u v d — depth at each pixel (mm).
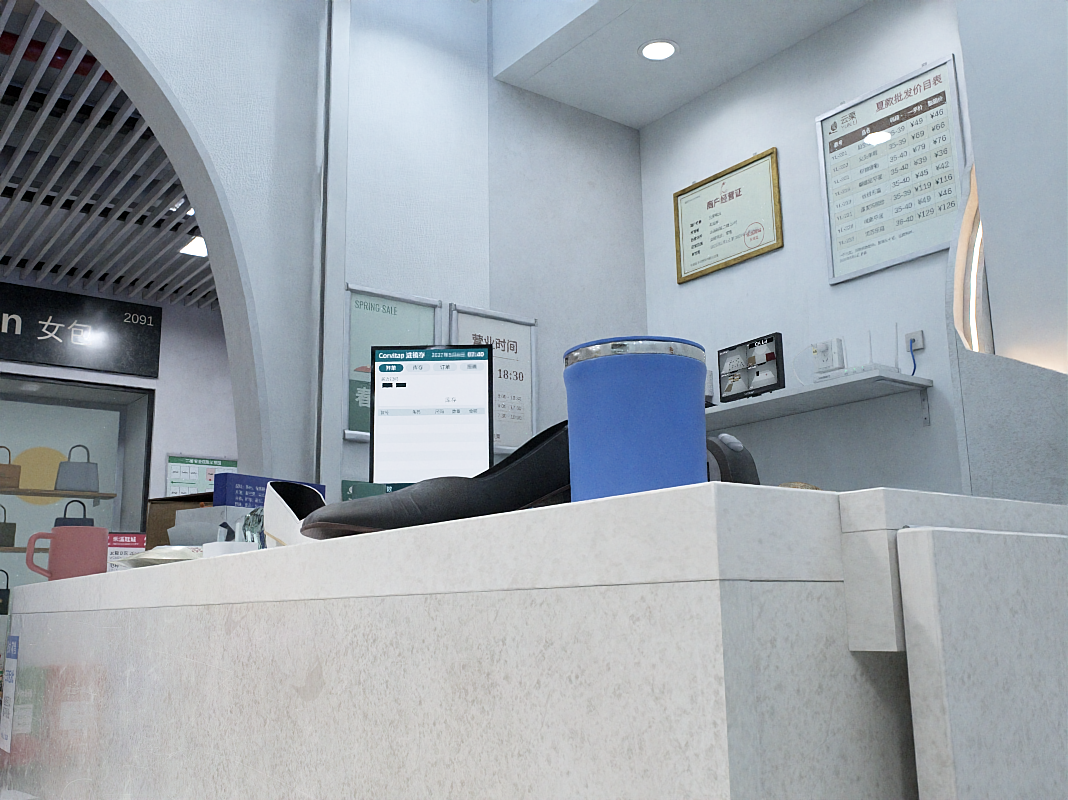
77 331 7001
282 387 2799
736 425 3274
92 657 1123
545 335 3392
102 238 7250
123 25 2703
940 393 2730
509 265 3350
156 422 7257
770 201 3271
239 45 2898
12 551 7040
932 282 2785
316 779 670
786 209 3223
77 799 1111
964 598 434
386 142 3142
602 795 452
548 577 499
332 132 2908
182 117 2754
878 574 445
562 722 479
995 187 1955
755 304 3284
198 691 857
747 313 3307
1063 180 1851
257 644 770
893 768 458
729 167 3422
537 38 3256
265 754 738
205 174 2784
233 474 2093
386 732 606
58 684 1228
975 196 2061
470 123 3354
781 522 440
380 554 635
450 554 571
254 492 2133
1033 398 1792
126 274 7308
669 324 3591
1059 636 476
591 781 459
